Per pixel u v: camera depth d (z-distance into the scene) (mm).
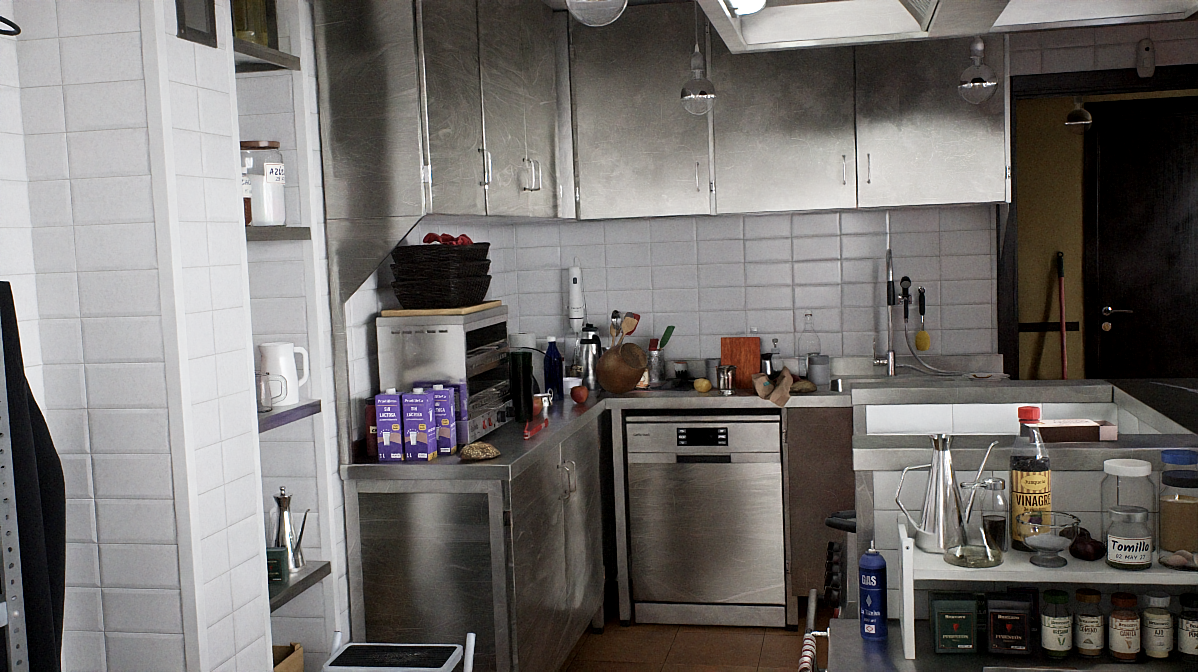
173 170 2554
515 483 3355
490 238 4868
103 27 2528
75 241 2590
